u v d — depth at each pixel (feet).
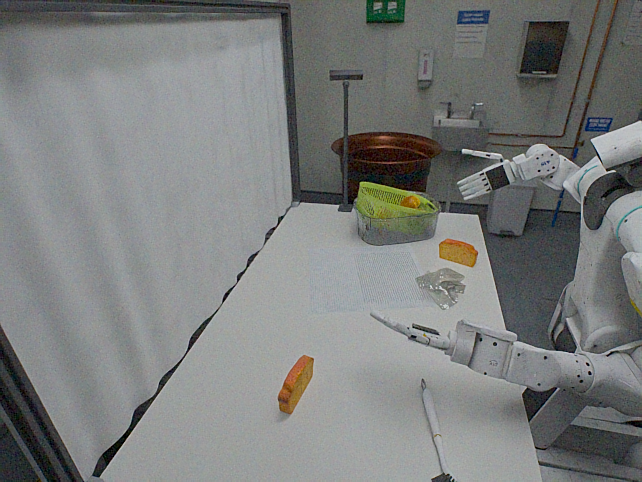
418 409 2.845
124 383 2.739
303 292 4.073
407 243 4.907
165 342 3.092
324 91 10.792
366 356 3.295
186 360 3.291
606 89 9.254
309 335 3.524
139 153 2.642
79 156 2.144
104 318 2.487
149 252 2.783
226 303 3.939
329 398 2.940
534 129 10.009
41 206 1.970
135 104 2.564
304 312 3.798
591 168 3.217
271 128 4.971
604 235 2.829
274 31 4.760
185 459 2.553
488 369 2.642
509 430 2.690
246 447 2.617
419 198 5.323
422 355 3.294
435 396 2.939
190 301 3.458
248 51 4.139
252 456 2.562
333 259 4.613
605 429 4.241
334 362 3.244
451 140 9.555
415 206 5.132
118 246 2.525
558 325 3.835
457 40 9.484
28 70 1.833
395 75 10.183
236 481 2.426
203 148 3.408
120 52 2.396
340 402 2.908
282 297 4.007
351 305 3.876
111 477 2.460
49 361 2.124
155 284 2.882
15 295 1.898
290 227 5.333
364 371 3.157
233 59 3.764
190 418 2.814
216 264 3.844
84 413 2.408
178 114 2.986
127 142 2.510
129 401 2.807
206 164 3.479
